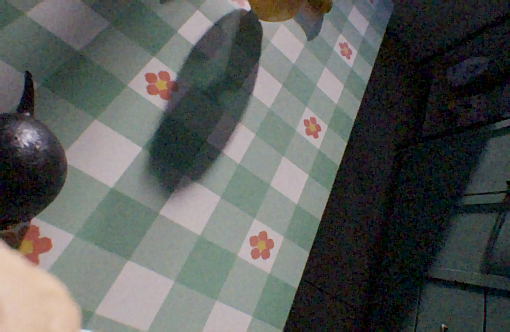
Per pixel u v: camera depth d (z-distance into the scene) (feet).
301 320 4.025
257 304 1.151
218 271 1.090
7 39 0.877
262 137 1.338
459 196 4.283
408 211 4.897
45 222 0.836
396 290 4.226
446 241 4.036
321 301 4.287
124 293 0.908
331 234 4.681
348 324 4.485
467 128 4.988
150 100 1.082
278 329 1.179
